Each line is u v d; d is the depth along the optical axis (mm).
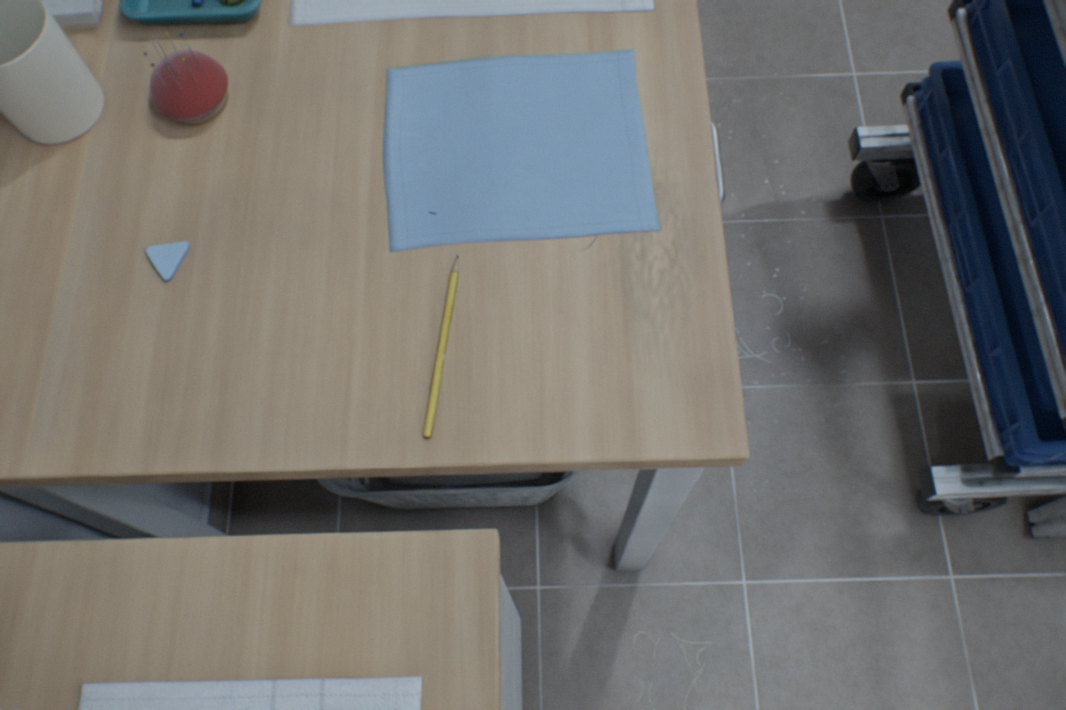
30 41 817
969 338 1214
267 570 678
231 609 668
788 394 1506
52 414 730
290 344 748
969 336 1215
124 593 675
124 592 675
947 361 1520
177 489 1283
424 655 652
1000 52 1132
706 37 1793
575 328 746
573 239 778
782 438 1477
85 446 719
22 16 791
